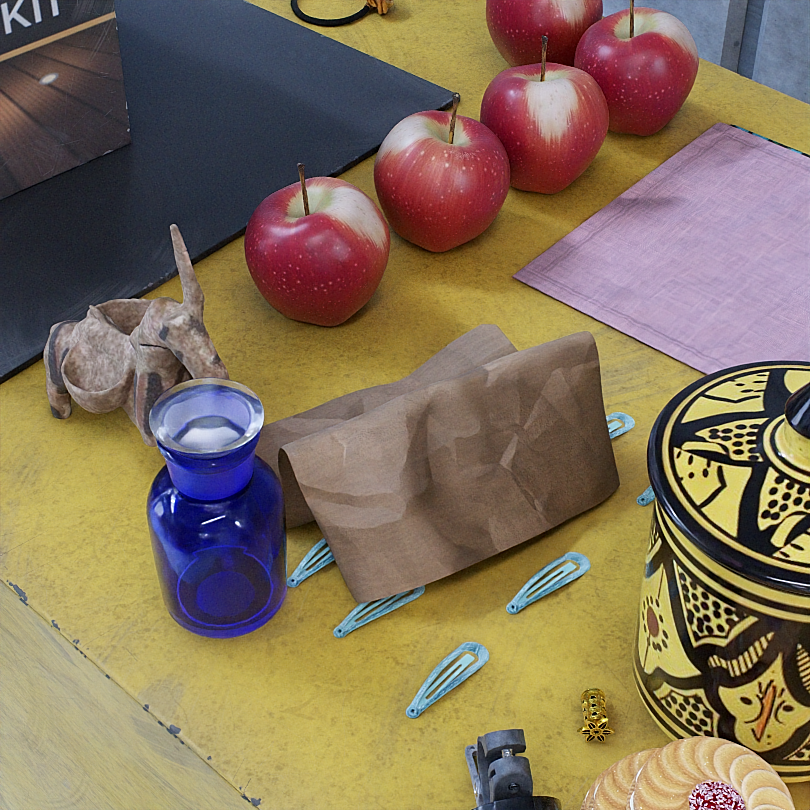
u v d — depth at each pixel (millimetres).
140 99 1008
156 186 934
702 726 604
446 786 626
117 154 960
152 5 1104
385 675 667
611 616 692
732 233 904
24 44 878
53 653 708
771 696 576
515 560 717
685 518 551
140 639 682
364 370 816
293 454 681
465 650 678
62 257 881
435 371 804
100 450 771
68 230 900
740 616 557
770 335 835
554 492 724
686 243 897
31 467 762
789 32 1436
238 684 664
